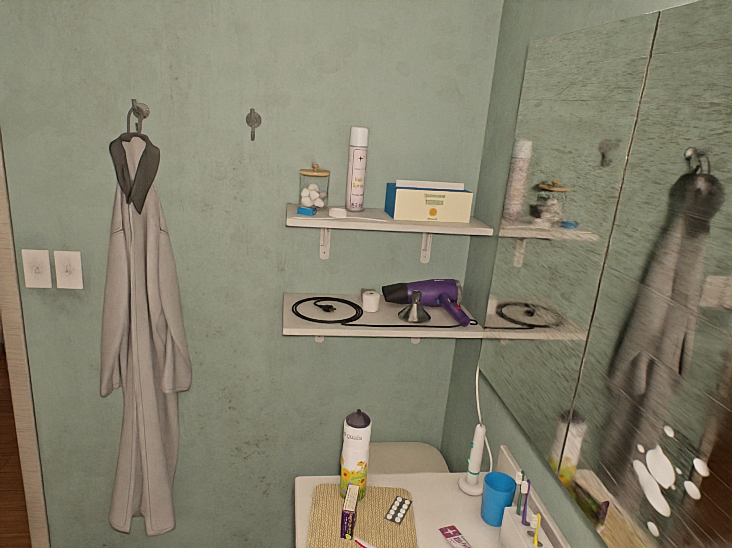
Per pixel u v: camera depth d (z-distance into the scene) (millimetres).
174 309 1533
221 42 1440
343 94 1524
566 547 1067
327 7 1449
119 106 1453
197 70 1452
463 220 1527
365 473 1243
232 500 1892
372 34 1486
